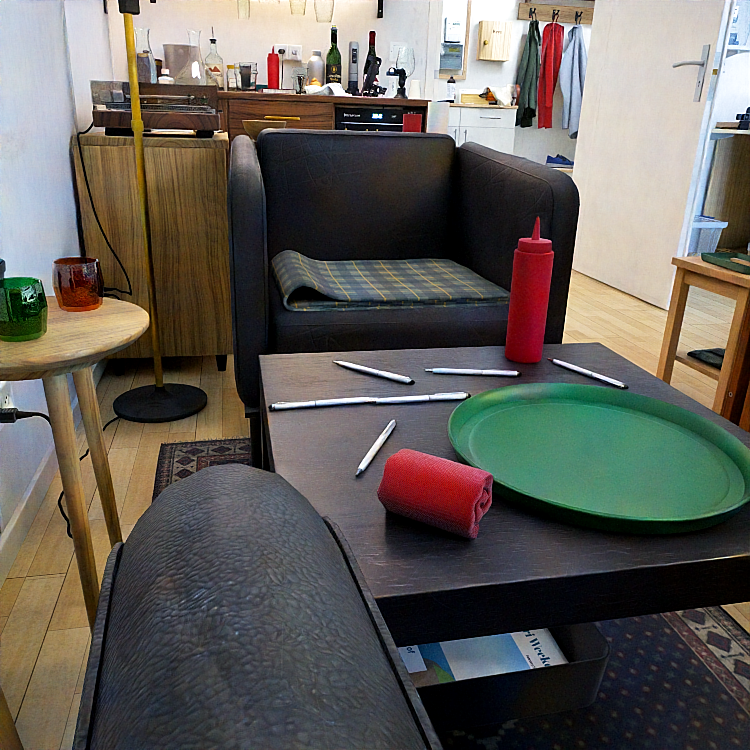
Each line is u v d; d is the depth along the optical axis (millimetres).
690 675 1016
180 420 1819
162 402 1865
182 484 169
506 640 1033
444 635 513
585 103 3729
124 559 154
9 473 1264
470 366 960
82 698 117
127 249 1952
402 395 850
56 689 961
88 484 1491
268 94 2843
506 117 5229
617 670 1022
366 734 93
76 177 1931
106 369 2161
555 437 739
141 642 115
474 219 1713
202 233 1979
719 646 1076
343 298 1307
